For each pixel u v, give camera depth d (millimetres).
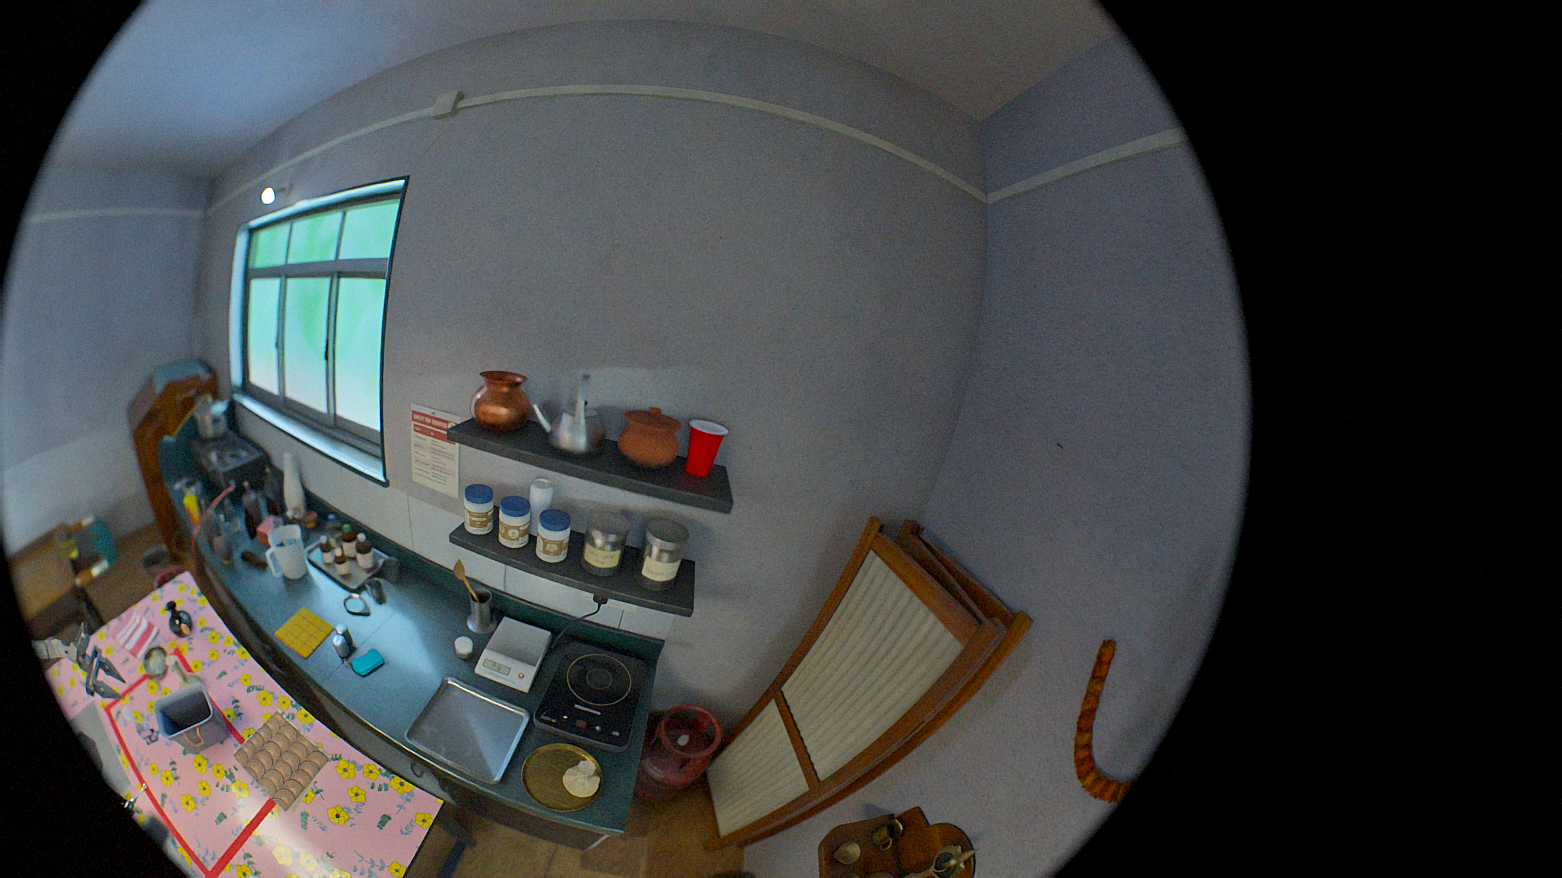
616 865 656
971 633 354
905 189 645
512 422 851
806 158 694
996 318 598
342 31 483
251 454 1258
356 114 878
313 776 326
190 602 504
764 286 804
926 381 756
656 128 752
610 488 1007
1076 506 282
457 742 654
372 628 930
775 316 816
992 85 311
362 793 360
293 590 905
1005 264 539
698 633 1077
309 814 222
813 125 658
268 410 1412
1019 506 452
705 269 824
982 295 651
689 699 1177
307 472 1344
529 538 977
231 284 1266
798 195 727
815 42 558
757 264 795
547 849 696
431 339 1017
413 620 1038
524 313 940
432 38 684
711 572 1010
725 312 839
